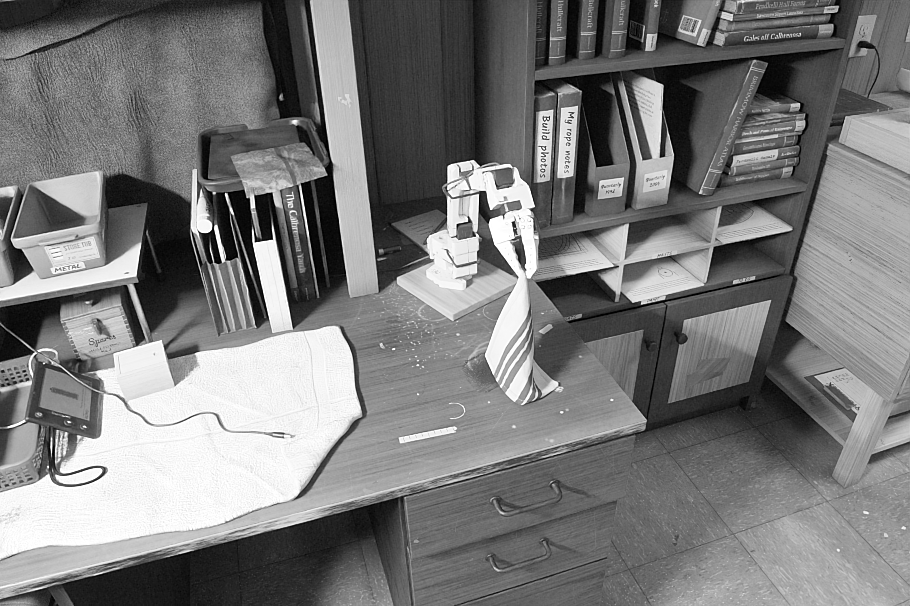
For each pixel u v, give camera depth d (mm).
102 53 1197
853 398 1933
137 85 1243
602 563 1223
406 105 1560
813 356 2107
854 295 1653
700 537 1698
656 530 1721
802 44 1433
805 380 2013
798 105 1594
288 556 1685
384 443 988
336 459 964
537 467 989
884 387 1616
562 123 1372
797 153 1647
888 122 1543
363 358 1158
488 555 1097
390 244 1497
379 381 1106
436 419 1028
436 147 1639
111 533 853
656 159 1498
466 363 1138
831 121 1710
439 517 980
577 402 1051
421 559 1048
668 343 1770
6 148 1219
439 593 1113
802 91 1612
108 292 1185
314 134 1264
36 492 915
